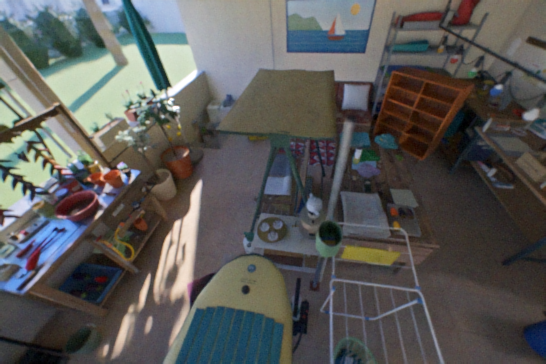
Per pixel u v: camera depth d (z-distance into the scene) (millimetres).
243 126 1487
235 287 1342
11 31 6867
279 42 3680
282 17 3423
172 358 1113
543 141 2404
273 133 1422
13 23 6946
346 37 3465
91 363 1784
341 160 947
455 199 2860
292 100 1746
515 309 1949
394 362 1712
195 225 2712
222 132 1471
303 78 2102
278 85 1992
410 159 3479
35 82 1769
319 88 1914
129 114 2731
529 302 1985
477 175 3166
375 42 3455
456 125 3487
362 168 2260
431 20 2949
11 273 1485
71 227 1737
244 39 3735
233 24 3602
